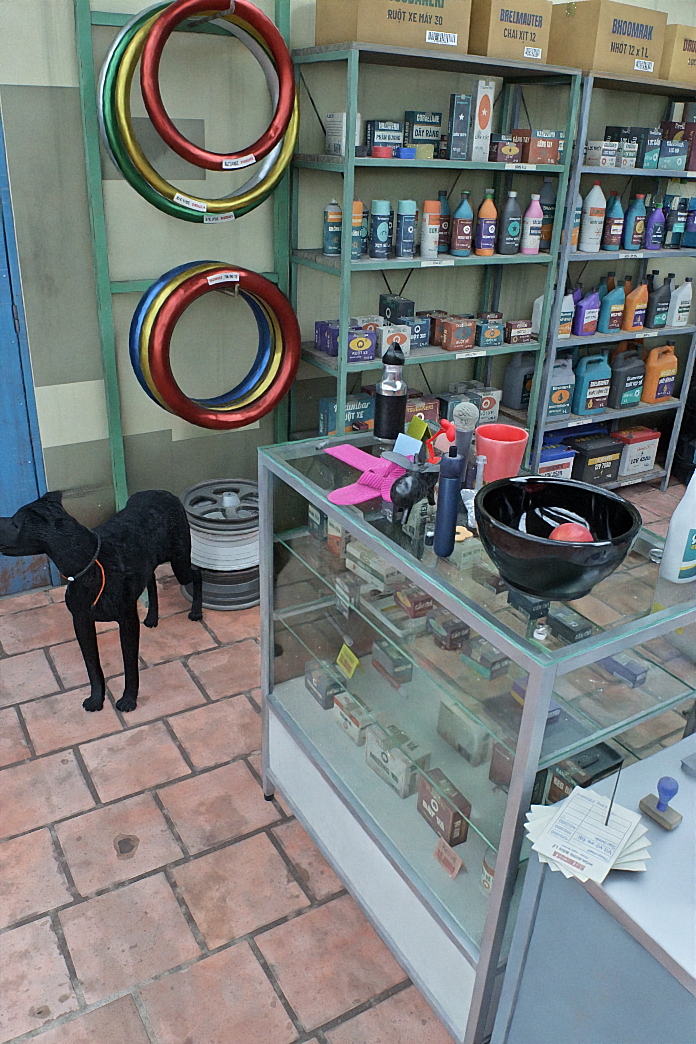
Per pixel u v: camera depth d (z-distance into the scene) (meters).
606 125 3.644
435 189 3.319
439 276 3.503
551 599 1.215
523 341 3.375
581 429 4.104
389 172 3.180
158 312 2.599
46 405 2.852
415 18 2.586
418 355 3.106
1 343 2.693
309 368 3.352
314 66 2.857
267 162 2.775
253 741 2.403
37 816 2.100
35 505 2.115
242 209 2.724
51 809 2.125
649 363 3.919
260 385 2.976
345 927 1.843
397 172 3.198
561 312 3.425
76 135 2.554
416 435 1.833
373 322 3.175
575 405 3.748
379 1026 1.631
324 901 1.908
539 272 3.786
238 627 2.950
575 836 1.099
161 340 2.604
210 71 2.684
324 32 2.683
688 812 1.184
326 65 2.878
